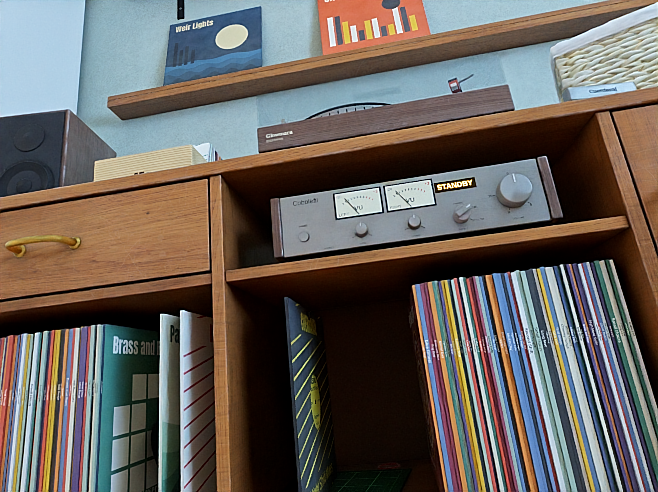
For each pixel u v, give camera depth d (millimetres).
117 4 1488
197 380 669
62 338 699
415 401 950
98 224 702
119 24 1461
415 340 758
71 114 966
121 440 692
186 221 680
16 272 700
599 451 545
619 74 760
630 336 576
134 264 672
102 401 661
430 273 746
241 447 619
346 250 666
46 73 1244
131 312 808
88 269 682
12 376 692
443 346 605
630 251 589
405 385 962
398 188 661
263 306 827
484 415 578
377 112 717
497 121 641
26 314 725
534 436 560
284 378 906
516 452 558
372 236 648
